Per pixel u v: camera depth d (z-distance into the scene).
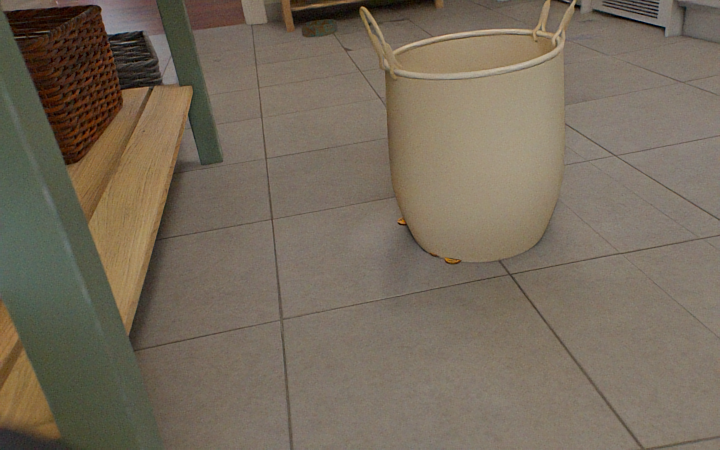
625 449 0.778
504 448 0.795
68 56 1.267
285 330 1.062
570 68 2.220
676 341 0.935
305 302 1.129
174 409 0.929
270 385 0.946
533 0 3.398
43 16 1.523
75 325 0.555
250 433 0.867
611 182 1.408
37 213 0.509
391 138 1.151
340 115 2.084
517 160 1.058
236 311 1.132
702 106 1.738
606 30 2.614
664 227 1.216
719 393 0.844
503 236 1.129
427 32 3.069
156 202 1.034
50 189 0.509
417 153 1.091
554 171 1.118
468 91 1.007
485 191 1.073
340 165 1.694
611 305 1.023
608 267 1.118
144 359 1.042
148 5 5.044
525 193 1.090
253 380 0.961
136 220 0.980
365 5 3.899
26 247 0.519
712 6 2.145
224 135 2.033
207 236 1.409
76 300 0.545
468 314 1.041
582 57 2.320
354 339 1.018
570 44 2.503
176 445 0.867
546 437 0.804
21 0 3.292
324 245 1.308
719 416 0.811
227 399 0.932
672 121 1.674
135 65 1.831
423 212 1.141
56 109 1.184
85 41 1.361
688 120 1.665
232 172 1.738
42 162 0.505
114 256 0.882
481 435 0.816
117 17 4.607
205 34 3.699
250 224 1.437
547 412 0.839
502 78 1.000
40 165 0.500
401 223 1.345
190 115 1.745
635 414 0.824
